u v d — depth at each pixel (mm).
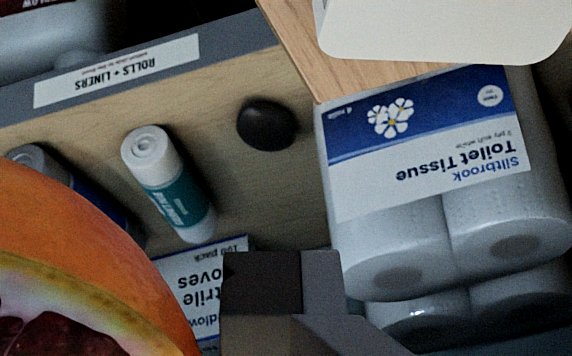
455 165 814
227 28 893
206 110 940
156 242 1156
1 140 948
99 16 1118
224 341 111
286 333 110
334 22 351
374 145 854
